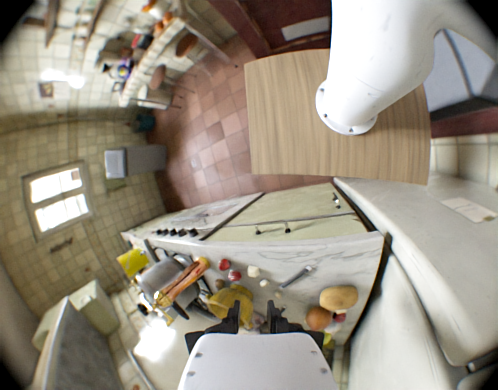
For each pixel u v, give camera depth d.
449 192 0.115
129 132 1.446
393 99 0.058
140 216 1.606
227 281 0.384
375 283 0.216
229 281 0.379
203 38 0.451
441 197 0.128
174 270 0.415
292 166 0.259
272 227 0.427
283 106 0.224
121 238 1.275
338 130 0.190
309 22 0.281
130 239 0.960
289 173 0.266
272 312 0.120
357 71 0.054
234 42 0.756
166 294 0.247
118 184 1.288
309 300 0.273
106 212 1.146
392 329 0.088
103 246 1.031
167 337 0.454
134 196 1.552
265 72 0.207
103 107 0.829
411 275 0.091
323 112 0.190
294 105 0.215
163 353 0.344
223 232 0.502
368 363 0.096
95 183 1.021
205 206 1.254
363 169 0.198
